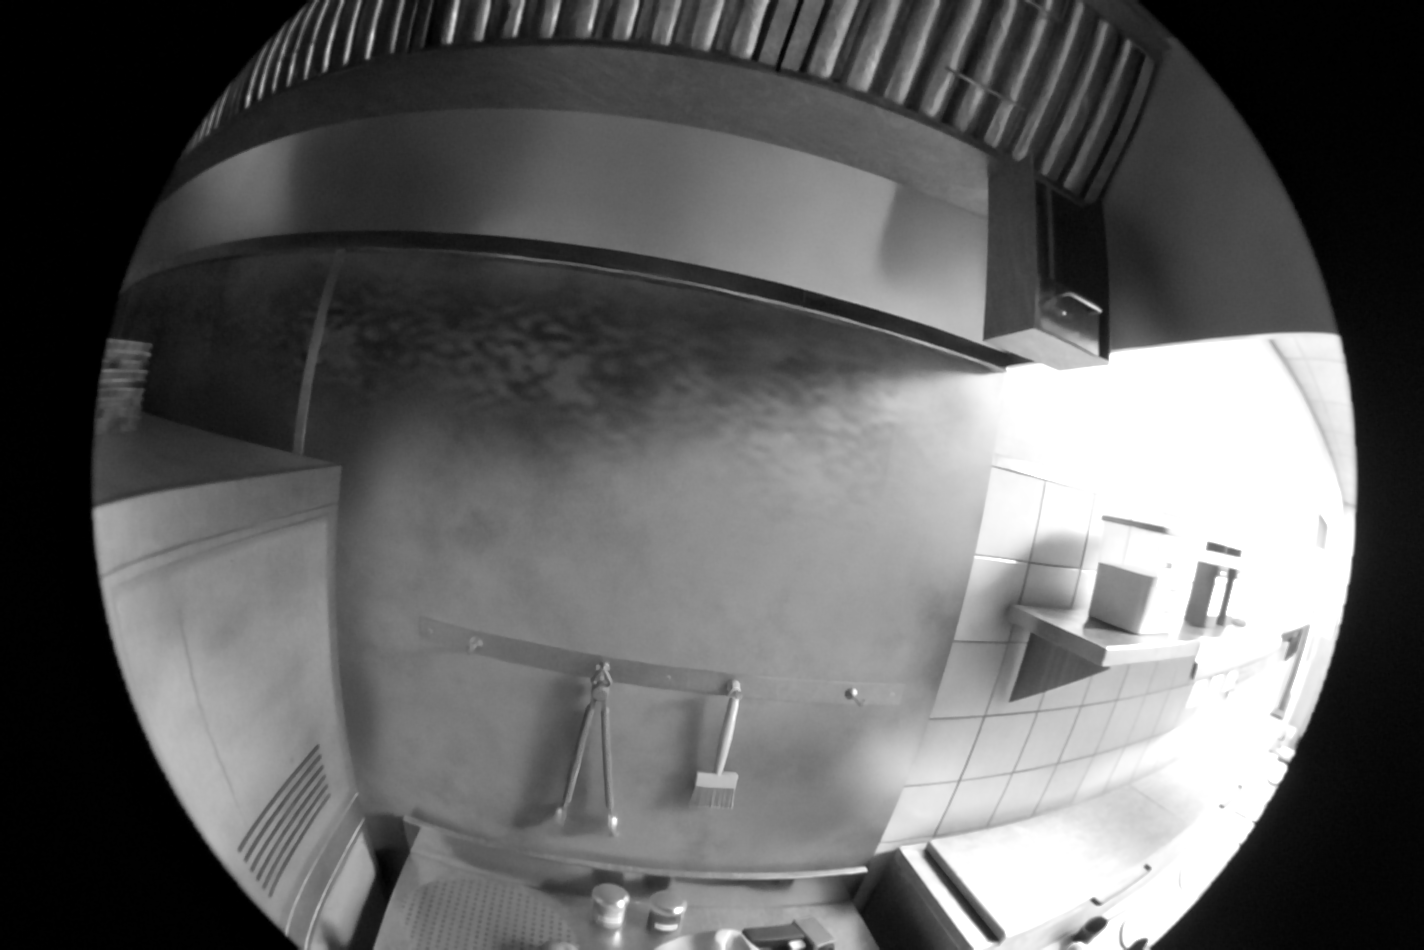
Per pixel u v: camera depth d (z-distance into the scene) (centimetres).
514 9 44.3
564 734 82.3
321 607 62.5
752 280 78.6
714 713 85.6
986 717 94.8
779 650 86.4
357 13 35.1
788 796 89.0
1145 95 41.5
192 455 40.8
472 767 80.2
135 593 18.8
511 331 77.1
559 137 66.5
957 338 84.1
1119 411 95.3
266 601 46.7
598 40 50.0
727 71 52.4
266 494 46.5
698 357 81.5
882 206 74.2
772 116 61.7
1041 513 93.0
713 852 87.8
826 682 88.0
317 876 43.0
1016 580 93.1
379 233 69.1
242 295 67.0
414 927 54.0
